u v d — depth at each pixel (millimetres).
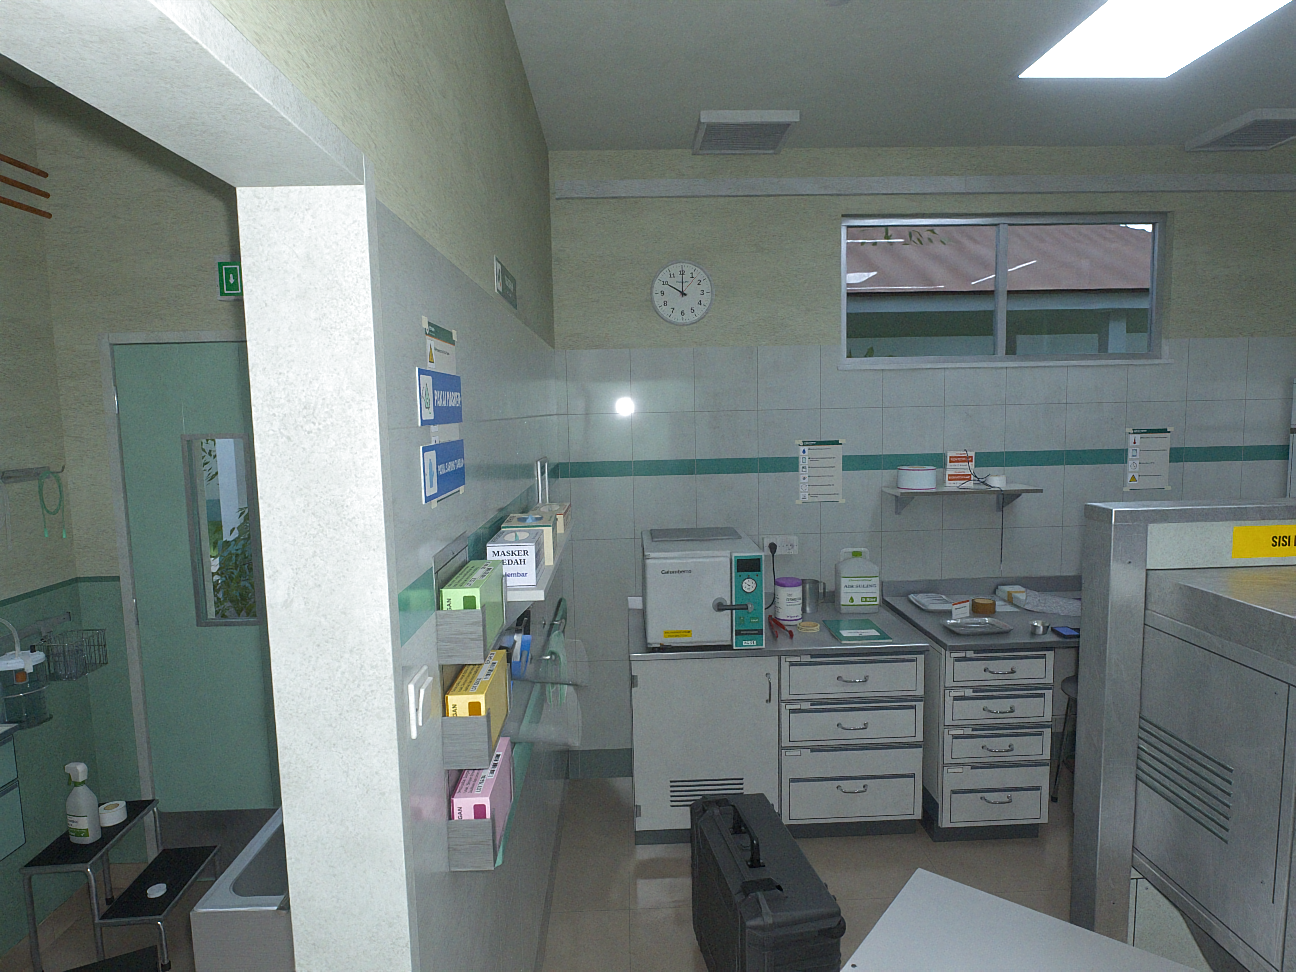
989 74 2706
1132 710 1399
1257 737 1136
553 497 3251
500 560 1453
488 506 1712
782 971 1924
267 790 2906
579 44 2421
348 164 862
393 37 1062
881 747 3053
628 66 2586
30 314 2596
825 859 3005
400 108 1089
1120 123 3211
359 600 968
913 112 3051
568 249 3460
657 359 3523
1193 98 2951
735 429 3567
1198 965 1469
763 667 3004
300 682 976
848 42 2446
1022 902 2713
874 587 3430
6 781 2202
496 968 1655
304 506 954
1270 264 3572
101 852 2465
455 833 1254
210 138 749
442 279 1323
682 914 2697
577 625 3636
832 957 1967
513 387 2149
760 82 2738
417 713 1068
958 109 3027
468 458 1506
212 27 575
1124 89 2856
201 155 796
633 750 3020
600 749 3702
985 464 3623
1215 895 1225
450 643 1222
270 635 969
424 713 1087
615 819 3337
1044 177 3458
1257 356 3614
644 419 3548
